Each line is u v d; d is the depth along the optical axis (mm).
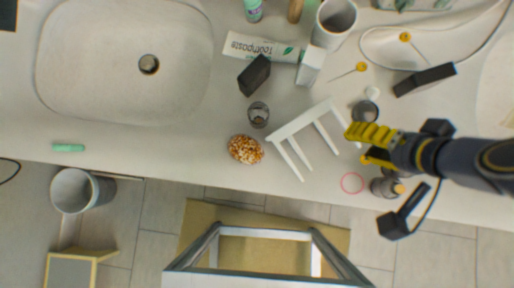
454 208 576
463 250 1374
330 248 1047
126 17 810
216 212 1496
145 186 1556
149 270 1526
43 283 1429
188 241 1504
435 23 602
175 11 747
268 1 642
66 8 749
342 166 603
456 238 1380
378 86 606
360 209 1432
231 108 636
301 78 590
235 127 632
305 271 1437
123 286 1535
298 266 1441
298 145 616
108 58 854
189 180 636
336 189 602
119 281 1539
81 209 1404
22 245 1268
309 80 588
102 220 1570
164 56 839
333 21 602
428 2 566
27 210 1267
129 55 850
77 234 1580
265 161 621
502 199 570
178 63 832
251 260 1467
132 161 653
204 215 1504
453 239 1381
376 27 609
